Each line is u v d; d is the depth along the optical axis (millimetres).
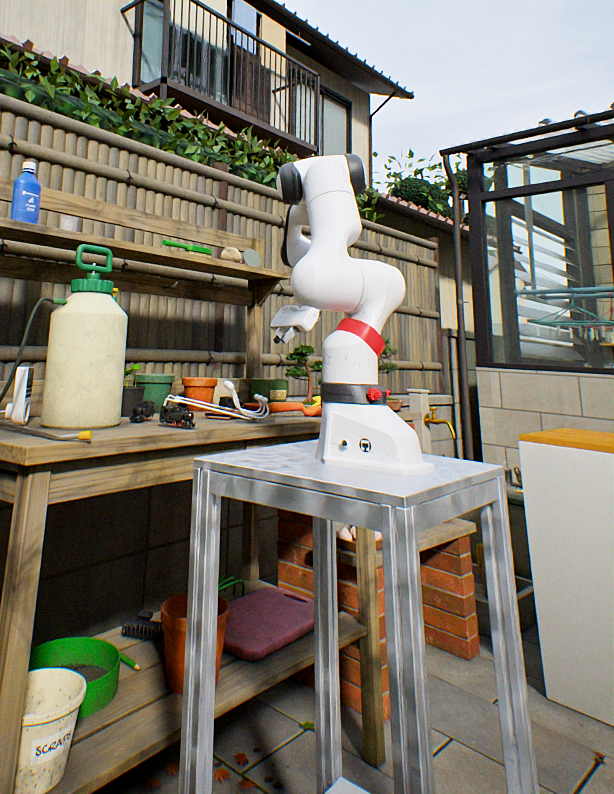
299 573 2278
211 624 1134
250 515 2229
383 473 1106
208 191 2593
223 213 2632
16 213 1630
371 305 1259
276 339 1844
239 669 1600
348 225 1309
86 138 2177
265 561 2561
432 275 4016
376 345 1244
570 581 2239
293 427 1679
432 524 994
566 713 2176
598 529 2207
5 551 1807
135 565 2110
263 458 1209
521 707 1182
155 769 1772
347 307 1263
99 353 1446
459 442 3936
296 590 2274
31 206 1652
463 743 1963
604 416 3378
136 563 2114
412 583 913
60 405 1416
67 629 1921
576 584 2228
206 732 1107
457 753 1909
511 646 1201
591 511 2225
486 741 1977
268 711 2042
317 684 1419
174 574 2224
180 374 2372
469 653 2463
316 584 1453
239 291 2329
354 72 10739
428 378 3811
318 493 1016
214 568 1151
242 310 2664
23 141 1991
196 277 2466
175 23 7231
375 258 3524
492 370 3780
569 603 2234
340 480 1020
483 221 3987
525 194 3834
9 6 8439
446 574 2547
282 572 2328
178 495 2270
